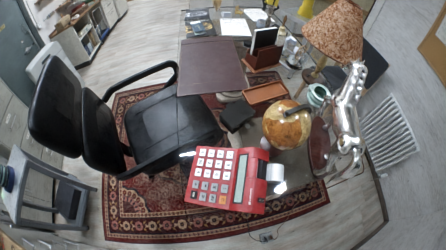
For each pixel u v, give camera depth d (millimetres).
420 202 636
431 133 601
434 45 411
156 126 867
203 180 508
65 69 429
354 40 468
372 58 1003
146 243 950
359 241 979
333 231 1062
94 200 1048
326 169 470
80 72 1856
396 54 848
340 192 1245
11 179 265
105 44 2231
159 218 1072
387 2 704
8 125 407
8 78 492
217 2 1126
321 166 569
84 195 932
